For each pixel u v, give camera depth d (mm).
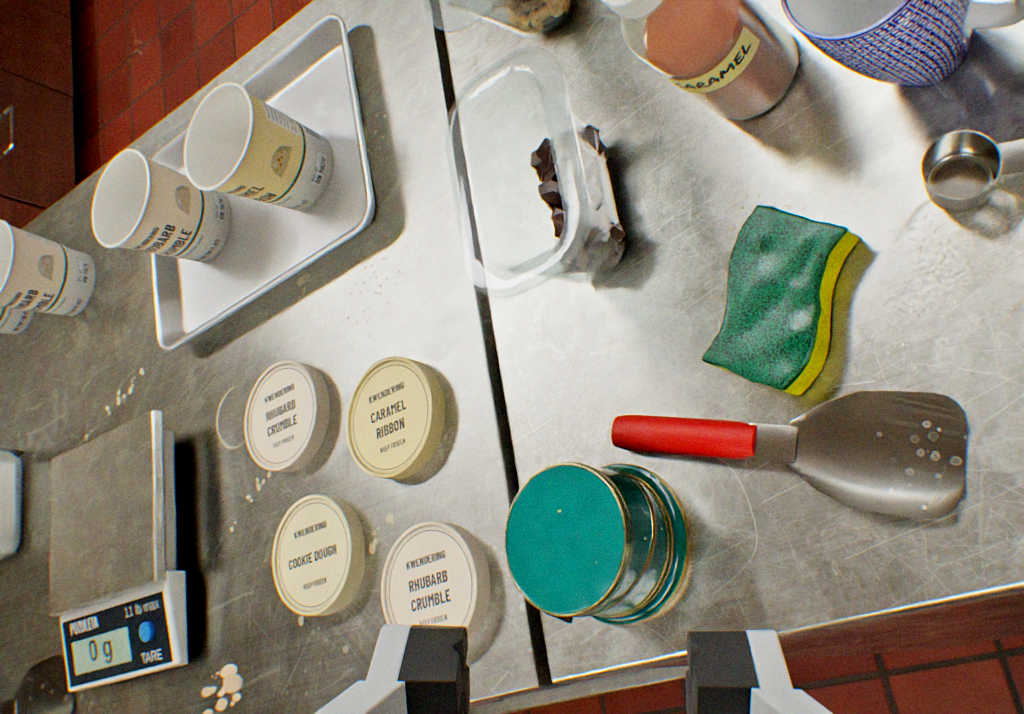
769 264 685
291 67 1080
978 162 639
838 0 651
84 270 1267
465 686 186
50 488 1253
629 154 805
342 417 956
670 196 775
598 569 675
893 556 629
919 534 623
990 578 595
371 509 911
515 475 836
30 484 1283
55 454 1260
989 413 611
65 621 1119
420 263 928
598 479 687
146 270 1208
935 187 645
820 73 717
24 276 1207
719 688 168
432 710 173
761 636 179
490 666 801
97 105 3284
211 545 1042
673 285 759
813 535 662
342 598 901
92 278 1274
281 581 947
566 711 1831
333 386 971
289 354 1020
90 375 1243
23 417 1324
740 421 691
